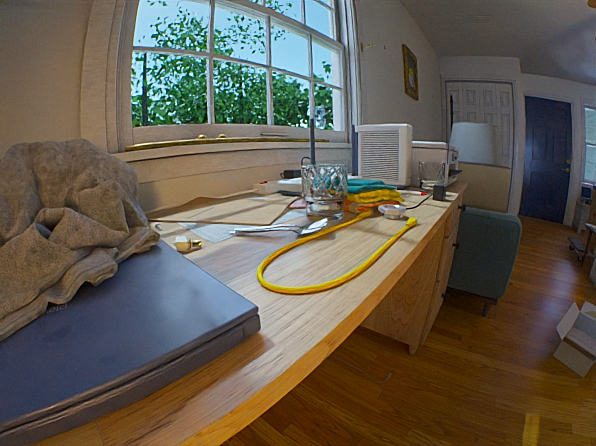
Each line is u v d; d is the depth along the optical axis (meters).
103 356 0.097
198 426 0.089
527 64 2.037
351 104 1.260
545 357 0.703
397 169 0.743
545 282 1.293
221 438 0.097
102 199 0.217
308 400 0.795
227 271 0.252
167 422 0.087
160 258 0.228
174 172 0.600
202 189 0.689
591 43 0.787
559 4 0.648
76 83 0.351
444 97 2.951
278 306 0.192
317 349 0.152
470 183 1.156
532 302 1.127
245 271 0.252
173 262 0.219
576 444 0.240
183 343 0.117
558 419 0.383
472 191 1.159
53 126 0.339
